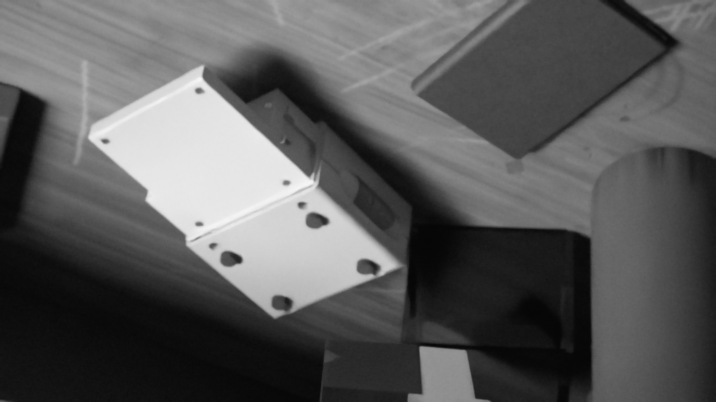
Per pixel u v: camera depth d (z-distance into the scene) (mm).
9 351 843
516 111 718
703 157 736
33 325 860
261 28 708
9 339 848
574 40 684
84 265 845
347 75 724
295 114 731
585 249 796
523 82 705
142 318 874
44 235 829
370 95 732
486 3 685
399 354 161
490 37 688
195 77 684
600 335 693
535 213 780
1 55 735
